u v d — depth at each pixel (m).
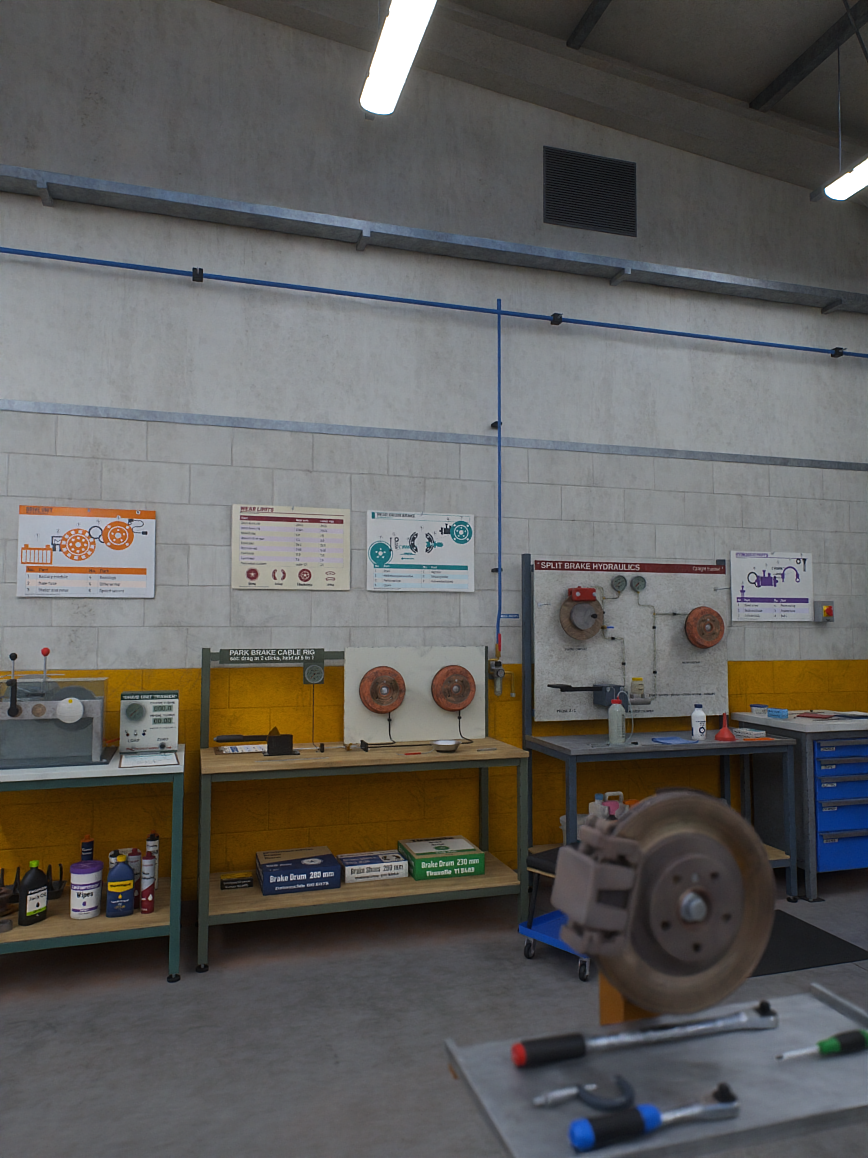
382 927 3.783
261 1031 2.821
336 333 4.226
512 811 4.364
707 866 1.232
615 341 4.710
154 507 3.914
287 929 3.759
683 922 1.212
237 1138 2.239
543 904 4.097
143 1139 2.237
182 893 3.856
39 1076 2.550
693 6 4.391
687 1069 1.204
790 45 4.593
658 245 4.831
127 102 3.984
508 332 4.514
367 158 4.329
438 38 4.396
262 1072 2.565
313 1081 2.514
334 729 4.109
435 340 4.385
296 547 4.090
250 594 4.024
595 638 4.422
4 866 3.645
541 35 4.672
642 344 4.762
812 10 4.346
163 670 3.885
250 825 3.963
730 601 4.841
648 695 4.498
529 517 4.489
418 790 4.219
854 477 5.162
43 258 3.832
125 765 3.228
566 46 4.543
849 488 5.145
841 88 4.881
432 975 3.267
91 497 3.835
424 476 4.324
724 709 4.636
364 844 4.121
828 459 5.110
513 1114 1.092
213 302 4.051
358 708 4.009
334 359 4.215
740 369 4.954
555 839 4.428
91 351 3.871
